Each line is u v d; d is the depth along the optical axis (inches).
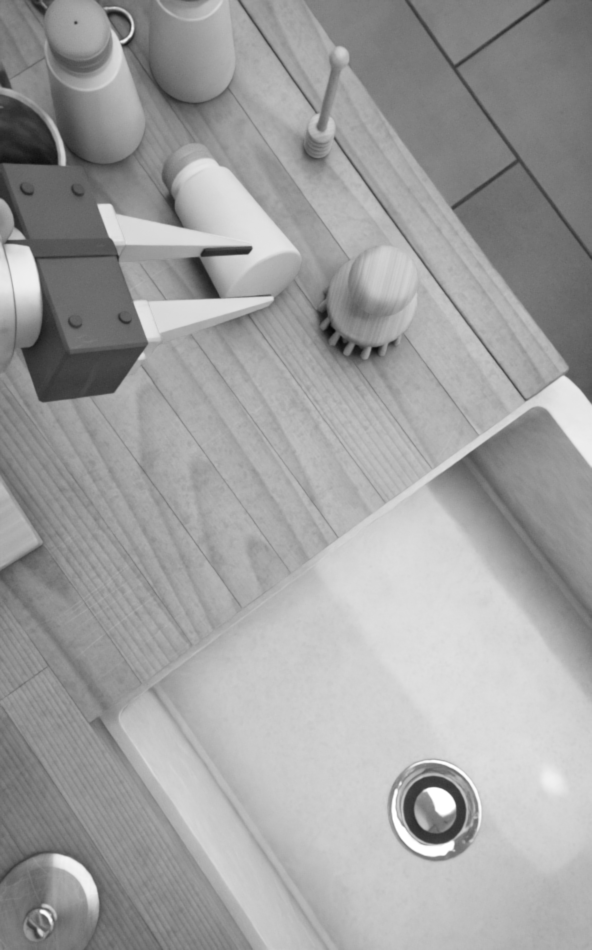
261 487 24.63
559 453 28.27
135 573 24.16
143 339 16.40
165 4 22.41
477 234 63.52
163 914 23.35
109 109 23.02
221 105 25.67
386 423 25.06
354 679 34.48
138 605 24.08
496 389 25.37
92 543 24.16
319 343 25.17
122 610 24.04
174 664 25.56
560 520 31.63
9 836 23.29
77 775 23.54
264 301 19.37
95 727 24.07
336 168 25.72
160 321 17.64
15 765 23.47
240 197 23.36
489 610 35.11
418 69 64.43
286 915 30.01
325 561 34.87
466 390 25.31
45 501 24.20
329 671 34.45
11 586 23.91
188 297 25.04
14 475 24.21
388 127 25.94
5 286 15.16
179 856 23.67
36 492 24.21
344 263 25.45
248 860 29.83
